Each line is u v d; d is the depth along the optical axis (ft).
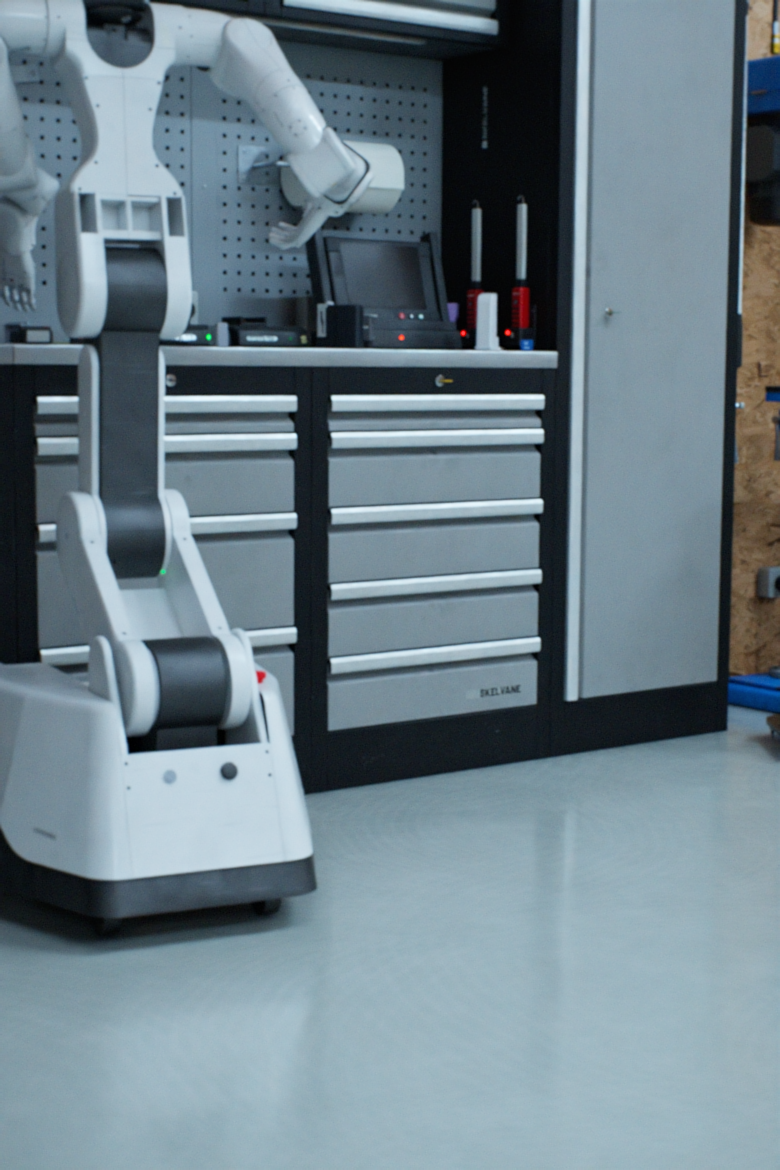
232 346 13.673
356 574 13.584
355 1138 7.491
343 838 12.271
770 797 13.534
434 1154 7.343
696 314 15.342
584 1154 7.352
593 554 14.924
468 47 14.706
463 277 15.317
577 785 13.883
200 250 14.193
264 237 14.519
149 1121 7.646
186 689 10.092
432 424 13.861
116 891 9.801
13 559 11.994
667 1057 8.397
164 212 10.760
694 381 15.401
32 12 10.513
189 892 9.953
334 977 9.469
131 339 10.802
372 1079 8.114
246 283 14.463
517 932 10.247
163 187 10.817
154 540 10.904
